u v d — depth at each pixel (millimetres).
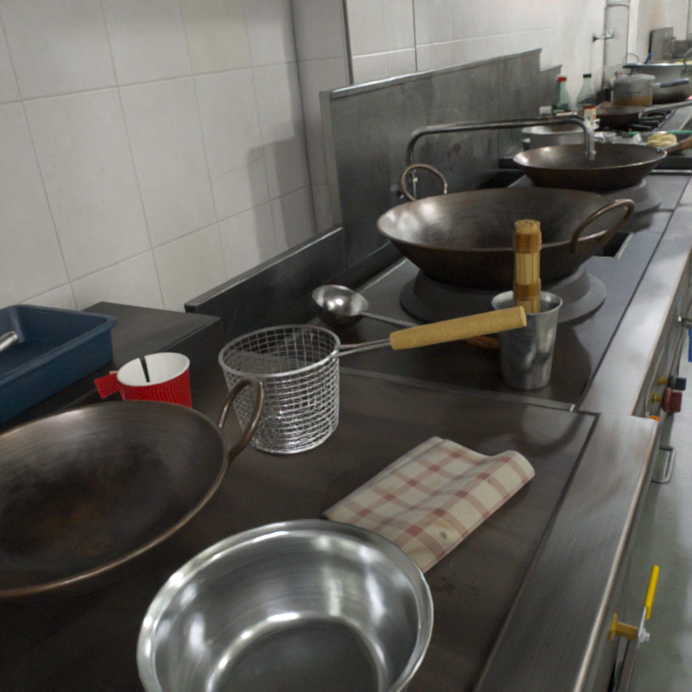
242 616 565
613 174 1739
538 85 2774
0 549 676
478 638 548
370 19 1654
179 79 1344
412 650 491
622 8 4561
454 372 1067
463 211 1487
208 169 1448
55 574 661
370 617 554
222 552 555
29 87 1070
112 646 576
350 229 1605
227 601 560
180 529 600
